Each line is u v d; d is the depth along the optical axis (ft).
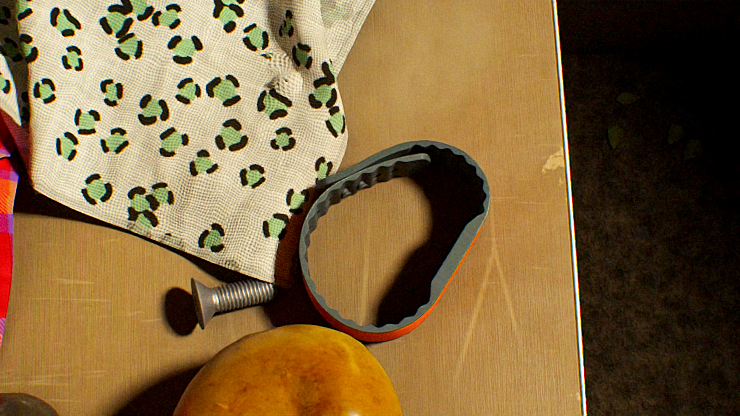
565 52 4.258
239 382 1.325
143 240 1.566
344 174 1.515
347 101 1.612
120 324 1.541
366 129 1.604
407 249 1.567
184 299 1.549
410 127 1.605
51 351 1.532
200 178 1.544
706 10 3.915
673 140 4.198
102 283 1.553
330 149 1.554
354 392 1.307
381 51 1.629
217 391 1.325
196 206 1.546
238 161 1.544
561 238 1.573
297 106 1.557
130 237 1.567
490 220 1.577
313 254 1.564
